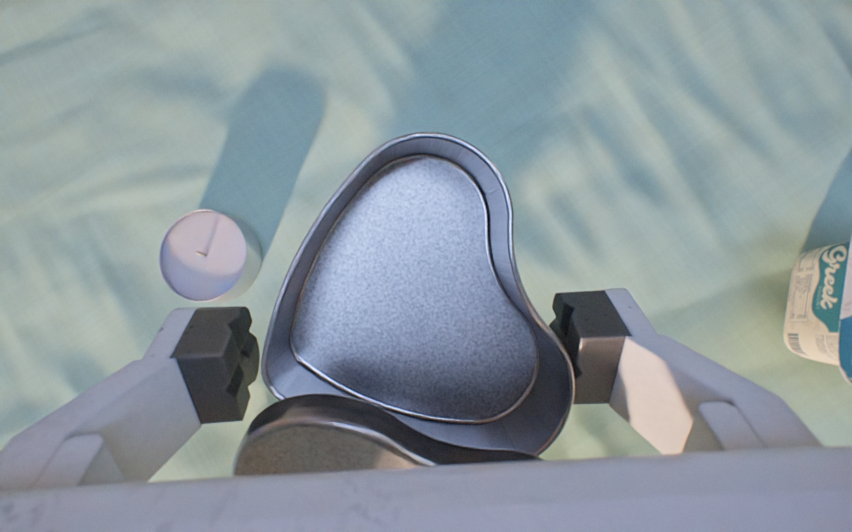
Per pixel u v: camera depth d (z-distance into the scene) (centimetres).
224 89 23.0
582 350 9.3
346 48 22.7
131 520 5.4
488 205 11.5
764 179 20.7
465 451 9.3
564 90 21.7
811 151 20.7
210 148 22.8
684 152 21.1
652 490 5.6
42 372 22.4
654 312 20.6
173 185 22.7
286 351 11.2
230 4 23.3
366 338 11.7
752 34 21.3
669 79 21.4
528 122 21.7
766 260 20.4
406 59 22.4
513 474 5.9
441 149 10.7
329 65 22.7
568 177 21.4
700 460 6.0
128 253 22.6
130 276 22.5
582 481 5.7
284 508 5.5
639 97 21.4
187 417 9.4
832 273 17.5
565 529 5.2
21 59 23.9
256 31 23.1
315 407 8.7
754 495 5.5
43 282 22.8
